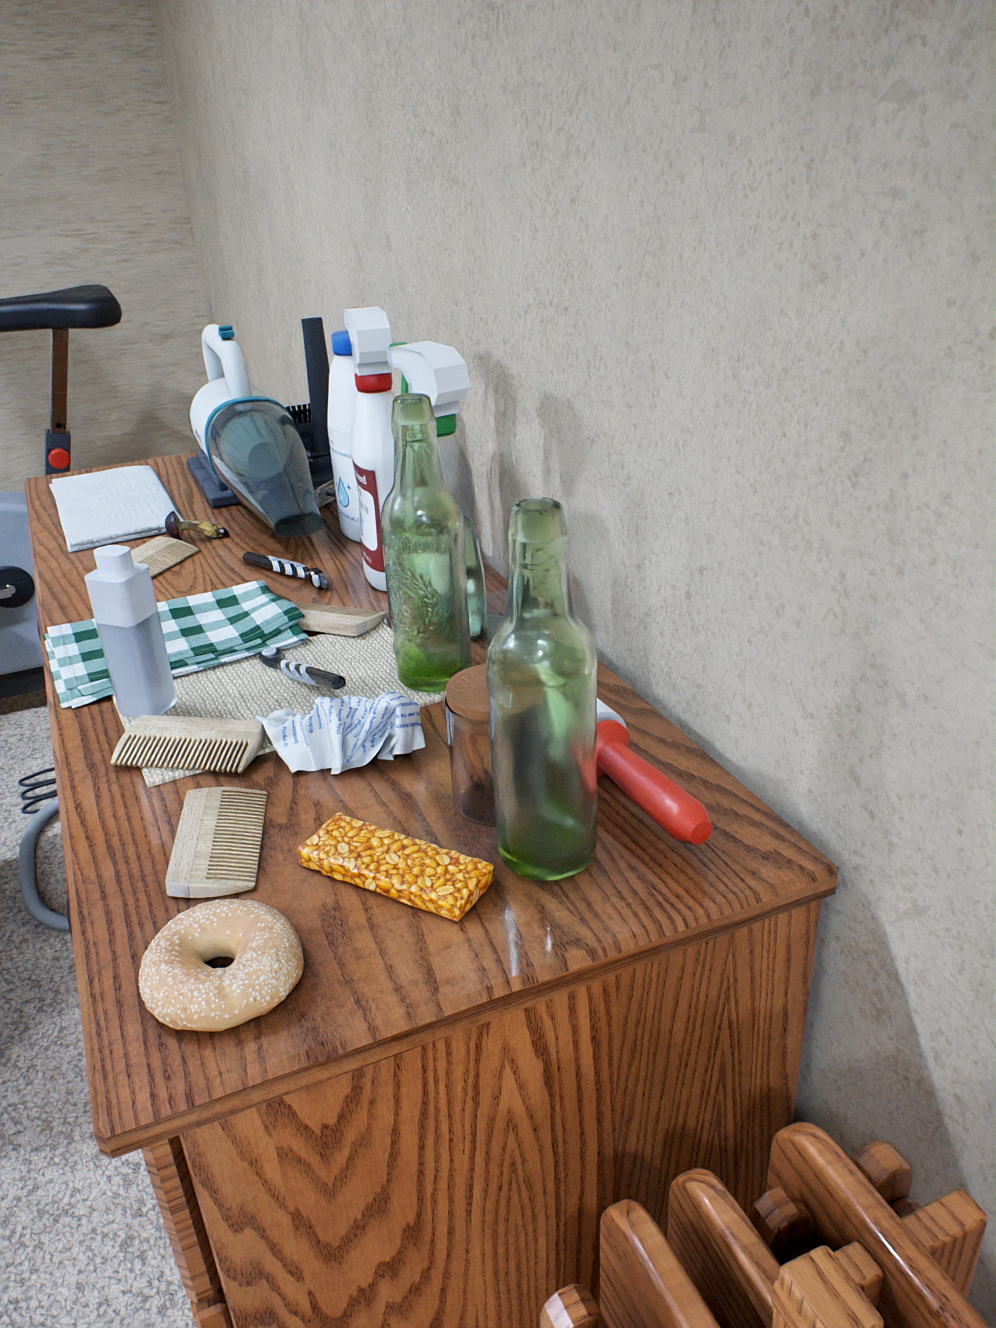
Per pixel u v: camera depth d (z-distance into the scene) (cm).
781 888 62.2
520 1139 64.3
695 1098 70.0
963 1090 60.5
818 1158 49.2
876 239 51.9
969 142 45.7
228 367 122.4
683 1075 68.4
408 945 59.0
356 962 58.0
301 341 170.6
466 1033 58.4
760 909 61.9
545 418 91.8
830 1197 48.7
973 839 55.2
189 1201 56.2
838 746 64.0
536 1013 60.0
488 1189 65.1
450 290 105.5
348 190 129.1
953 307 48.5
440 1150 61.7
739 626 71.0
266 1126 55.2
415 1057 57.5
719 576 71.9
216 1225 56.8
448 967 57.4
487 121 89.0
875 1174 51.4
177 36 209.4
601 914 60.5
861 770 62.5
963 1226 47.3
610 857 65.1
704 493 71.3
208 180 214.0
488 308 97.8
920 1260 44.7
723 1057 69.3
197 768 74.9
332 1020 54.4
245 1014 53.7
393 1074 57.4
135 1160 139.5
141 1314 121.5
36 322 210.7
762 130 57.7
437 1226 64.6
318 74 129.6
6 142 226.1
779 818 67.8
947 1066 61.4
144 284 248.5
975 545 50.5
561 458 90.7
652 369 73.8
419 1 96.4
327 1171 58.6
